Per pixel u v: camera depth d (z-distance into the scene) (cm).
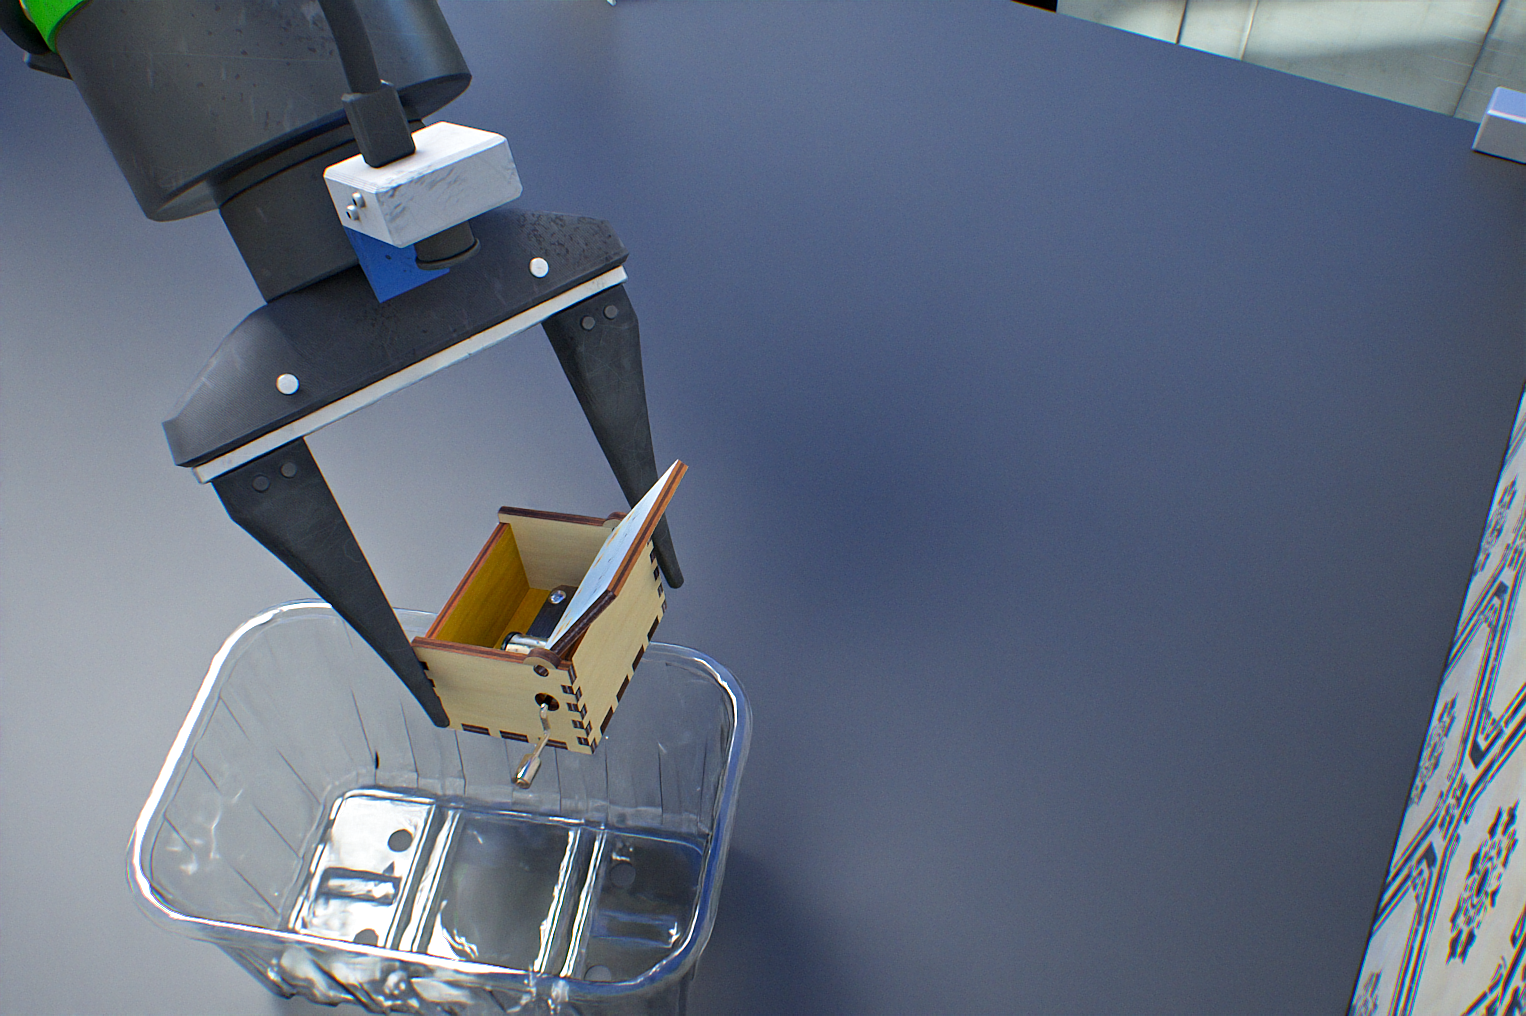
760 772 59.8
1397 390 71.9
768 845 57.8
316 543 41.8
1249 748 59.9
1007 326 75.3
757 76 88.9
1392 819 57.9
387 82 35.4
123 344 76.0
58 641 64.6
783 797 59.1
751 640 63.8
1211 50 158.7
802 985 54.3
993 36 90.9
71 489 70.0
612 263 45.7
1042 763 59.7
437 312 42.8
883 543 66.9
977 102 86.9
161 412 73.0
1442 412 70.9
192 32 37.1
